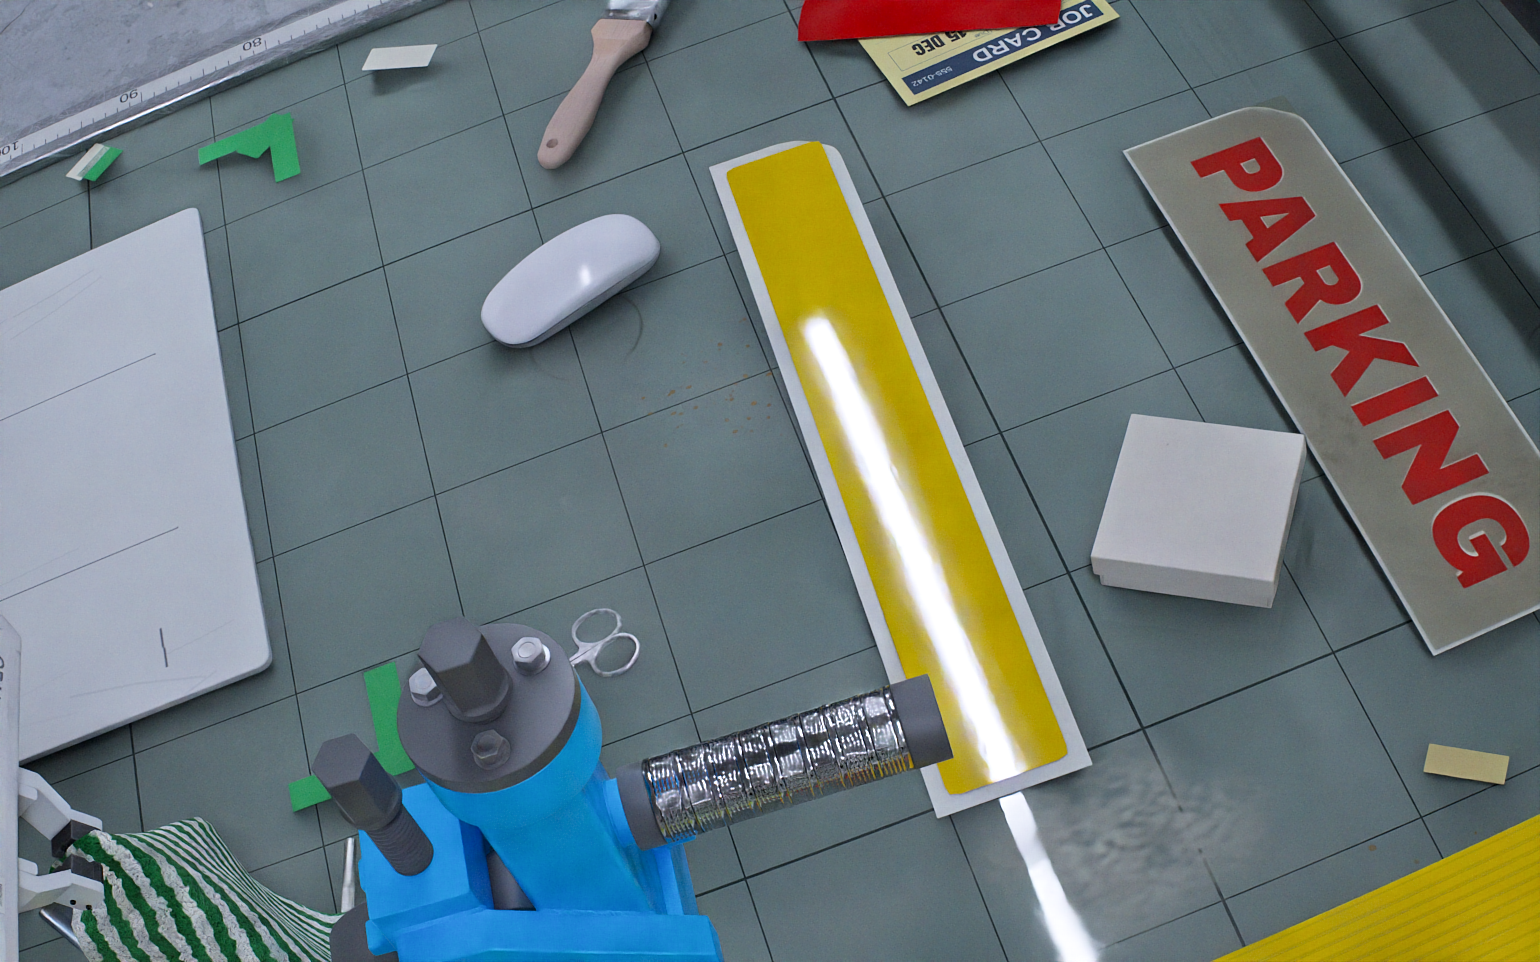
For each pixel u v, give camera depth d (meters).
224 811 1.077
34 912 1.062
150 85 1.478
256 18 3.073
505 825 0.718
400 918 0.767
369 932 0.788
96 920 0.840
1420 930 0.880
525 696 0.712
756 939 0.968
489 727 0.707
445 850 0.776
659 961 0.794
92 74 3.092
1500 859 0.891
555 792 0.713
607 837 0.756
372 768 0.725
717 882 0.991
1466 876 0.890
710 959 0.801
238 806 1.077
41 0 3.273
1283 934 0.895
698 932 0.803
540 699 0.710
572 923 0.784
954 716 1.004
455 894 0.763
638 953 0.786
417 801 0.809
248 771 1.090
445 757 0.704
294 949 0.880
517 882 0.767
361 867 0.807
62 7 3.241
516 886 0.800
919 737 0.764
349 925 0.821
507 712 0.710
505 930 0.771
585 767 0.721
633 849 0.801
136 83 1.485
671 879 0.843
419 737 0.711
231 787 1.086
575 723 0.709
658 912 0.812
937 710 0.764
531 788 0.704
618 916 0.794
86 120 1.471
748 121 1.317
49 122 1.483
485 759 0.694
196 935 0.850
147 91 1.474
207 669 1.119
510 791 0.701
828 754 0.765
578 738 0.712
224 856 0.929
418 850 0.765
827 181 1.235
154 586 1.165
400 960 0.768
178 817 1.081
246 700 1.120
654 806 0.767
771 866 0.990
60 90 3.088
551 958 0.776
